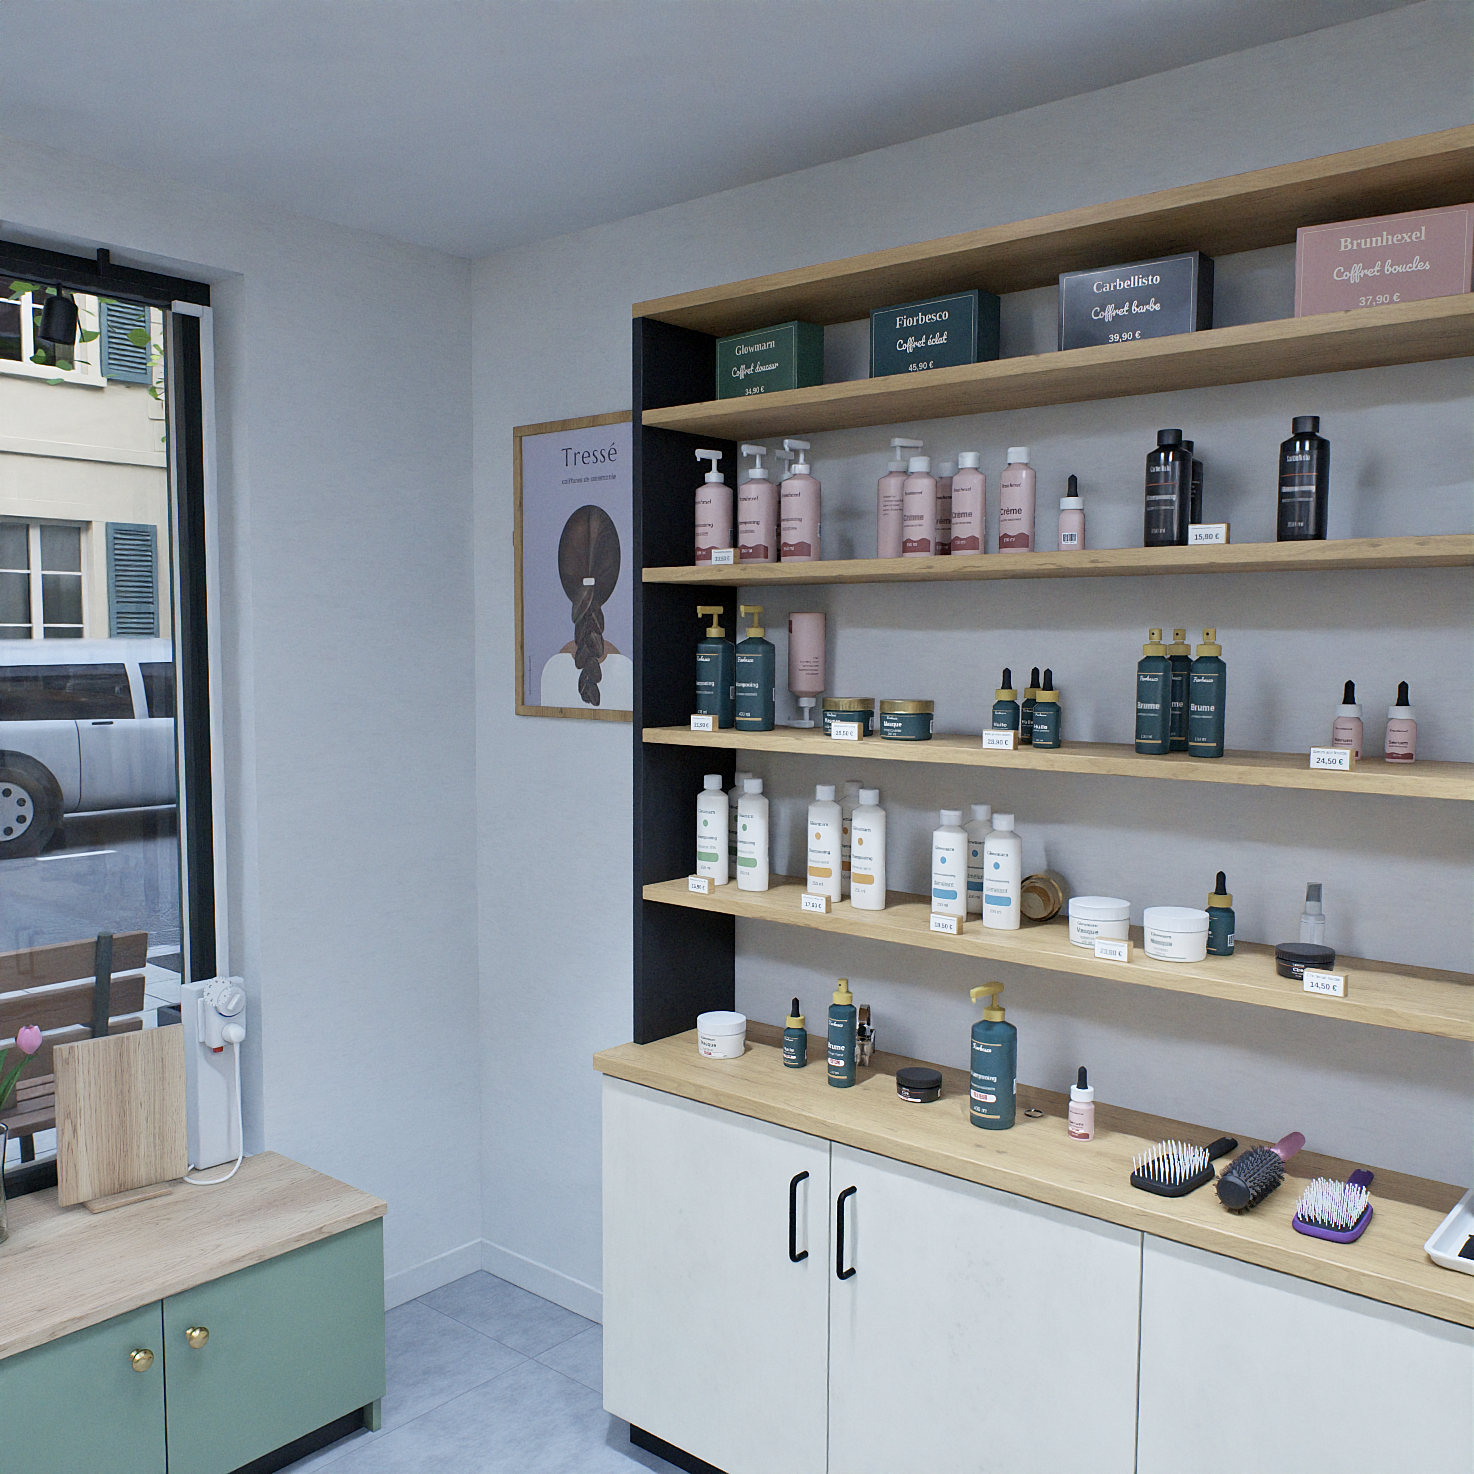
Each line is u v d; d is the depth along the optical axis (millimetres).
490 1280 3160
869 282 2140
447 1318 2982
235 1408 2308
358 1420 2560
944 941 2049
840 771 2475
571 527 2873
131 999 3010
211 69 2030
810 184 2443
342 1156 2916
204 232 2571
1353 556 1648
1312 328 1663
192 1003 2627
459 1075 3146
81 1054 2450
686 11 1836
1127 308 1912
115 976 5971
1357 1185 1818
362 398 2851
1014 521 2021
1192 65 1996
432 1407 2637
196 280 2689
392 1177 3018
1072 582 2164
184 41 1935
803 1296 2161
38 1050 2875
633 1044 2479
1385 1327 1599
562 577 2899
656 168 2449
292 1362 2387
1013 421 2214
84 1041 2459
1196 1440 1756
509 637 3035
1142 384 1989
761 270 2525
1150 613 2085
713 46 1944
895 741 2140
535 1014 3052
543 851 3003
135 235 2473
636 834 2451
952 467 2194
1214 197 1729
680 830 2519
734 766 2627
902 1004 2418
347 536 2842
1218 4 1809
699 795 2460
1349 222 1715
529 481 2948
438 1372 2763
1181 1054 2094
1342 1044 1940
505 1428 2568
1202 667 1854
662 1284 2362
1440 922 1849
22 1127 2884
